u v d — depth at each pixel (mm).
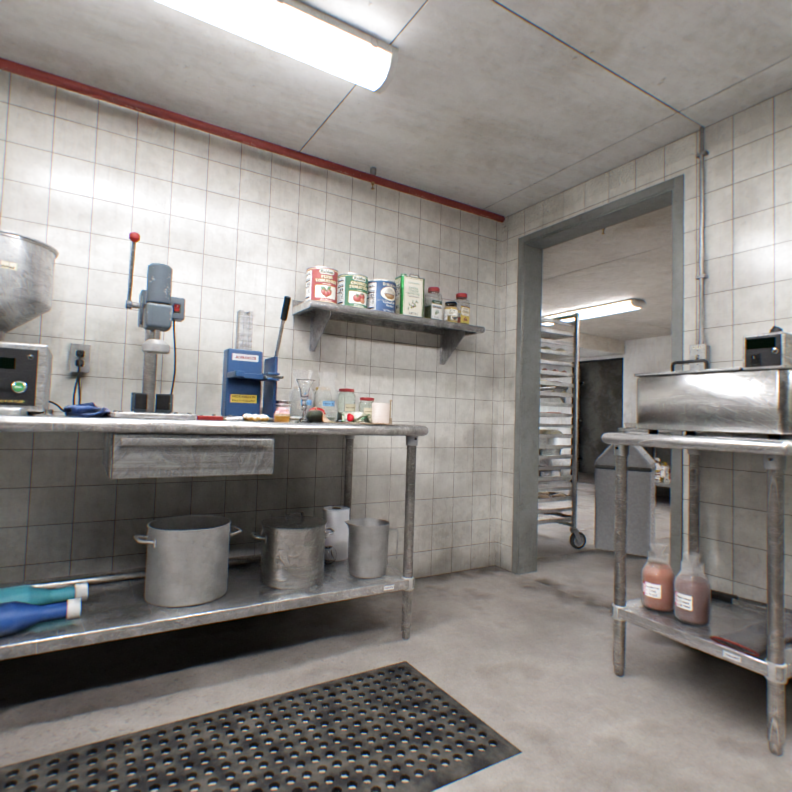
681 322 2307
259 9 1596
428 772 1314
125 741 1403
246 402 2176
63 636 1495
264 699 1635
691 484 2164
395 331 2910
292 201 2605
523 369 3142
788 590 1918
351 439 2660
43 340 2042
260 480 2485
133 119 2231
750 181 2102
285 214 2584
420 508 2970
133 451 1606
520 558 3090
